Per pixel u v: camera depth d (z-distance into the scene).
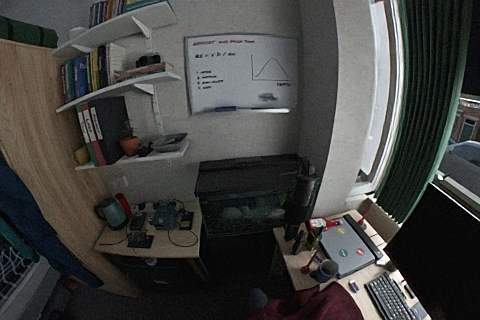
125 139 0.653
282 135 0.909
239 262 0.999
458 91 0.179
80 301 0.585
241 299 0.953
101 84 0.467
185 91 0.714
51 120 0.402
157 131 0.793
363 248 0.567
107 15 0.301
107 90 0.452
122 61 0.513
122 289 0.711
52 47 0.261
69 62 0.337
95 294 0.729
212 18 0.533
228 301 0.937
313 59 0.612
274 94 0.773
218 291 1.016
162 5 0.321
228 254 0.921
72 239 0.477
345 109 0.564
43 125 0.352
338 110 0.564
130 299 0.819
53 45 0.258
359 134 0.635
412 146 0.473
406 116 0.480
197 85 0.700
